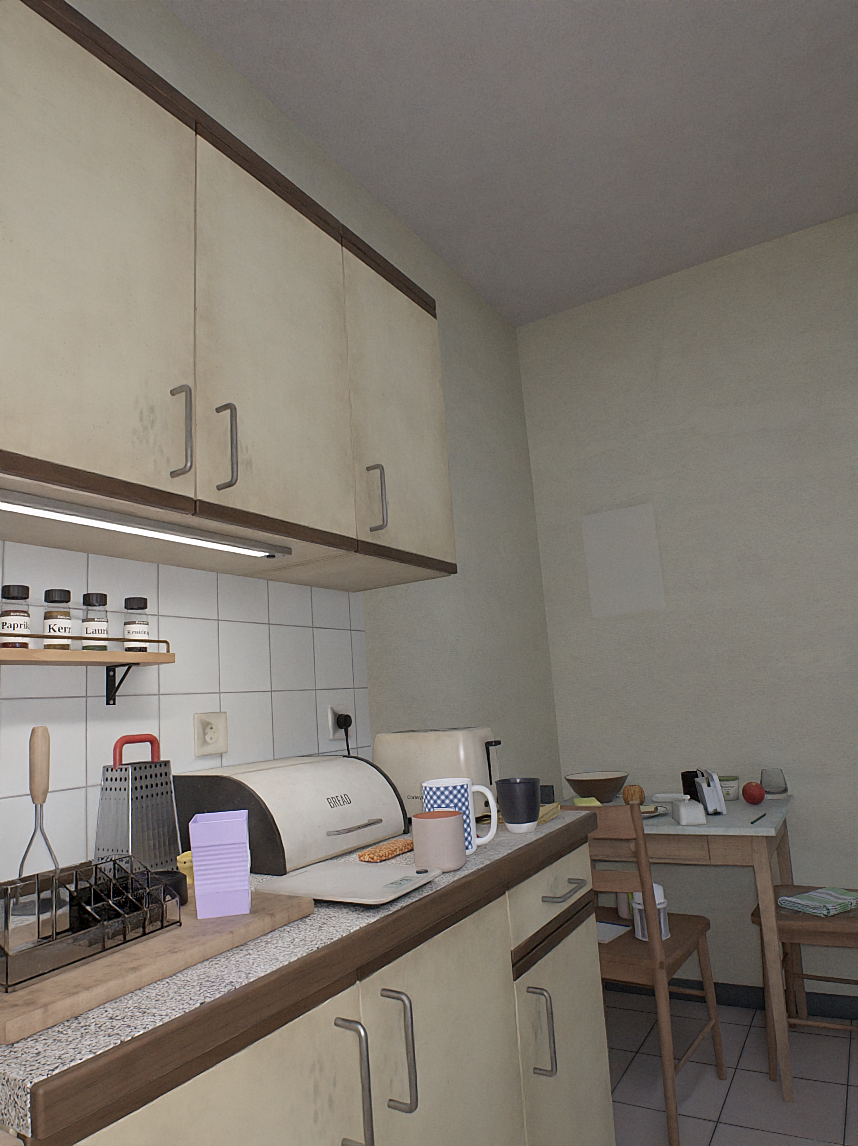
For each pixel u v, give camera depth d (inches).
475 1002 40.10
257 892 36.64
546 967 48.42
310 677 66.82
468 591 96.51
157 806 44.23
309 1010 29.20
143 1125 22.14
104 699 48.45
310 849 45.79
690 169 90.02
